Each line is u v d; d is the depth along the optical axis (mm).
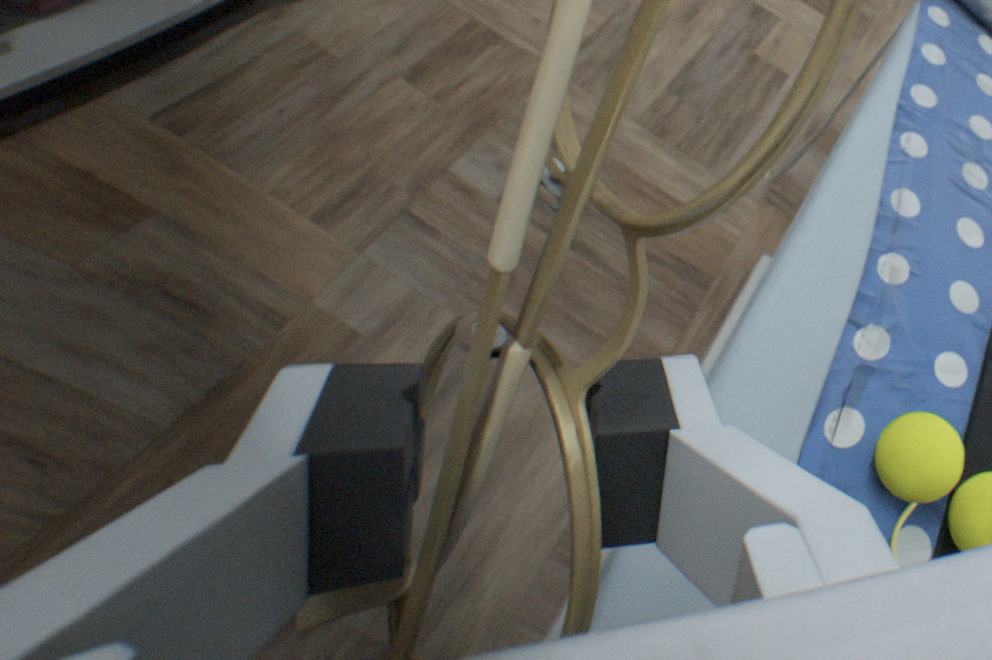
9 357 717
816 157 1421
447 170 1061
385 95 1082
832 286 273
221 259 845
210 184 888
